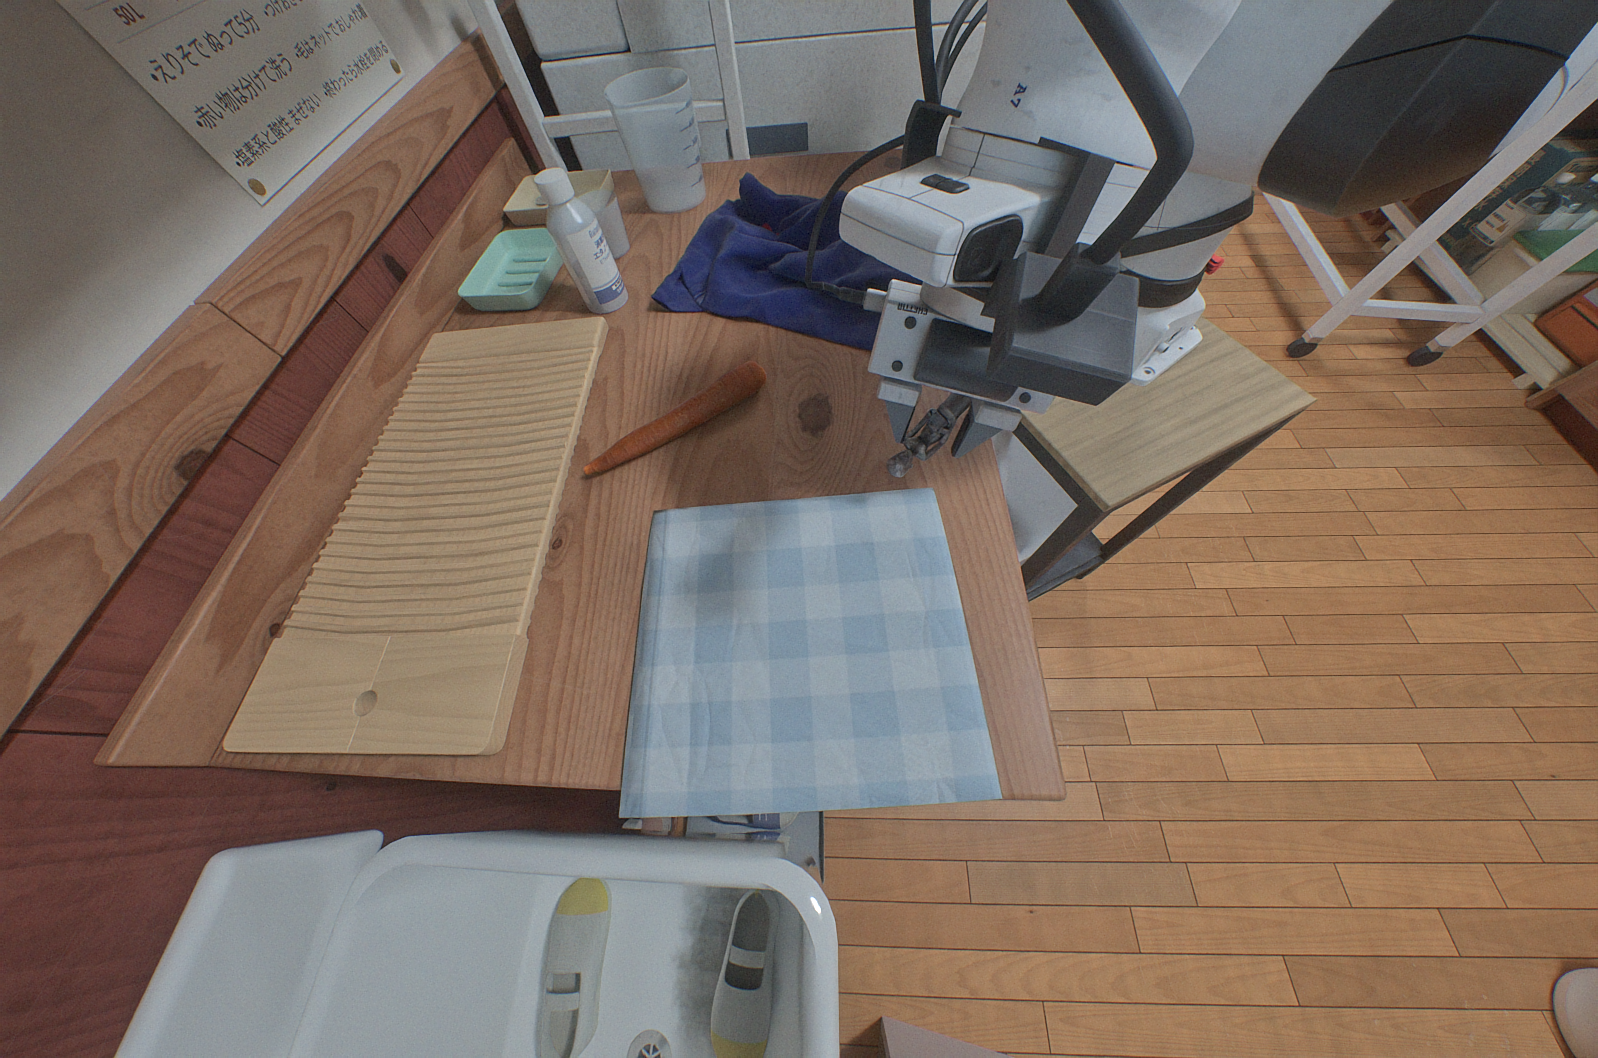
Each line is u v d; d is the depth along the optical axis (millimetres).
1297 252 1718
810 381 403
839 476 354
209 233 302
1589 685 964
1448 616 1057
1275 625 1081
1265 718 990
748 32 544
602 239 420
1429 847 859
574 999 472
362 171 392
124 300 263
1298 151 167
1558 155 1319
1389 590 1097
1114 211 178
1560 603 1050
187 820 282
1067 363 120
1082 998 803
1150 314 553
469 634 299
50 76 233
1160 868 883
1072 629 1116
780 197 538
